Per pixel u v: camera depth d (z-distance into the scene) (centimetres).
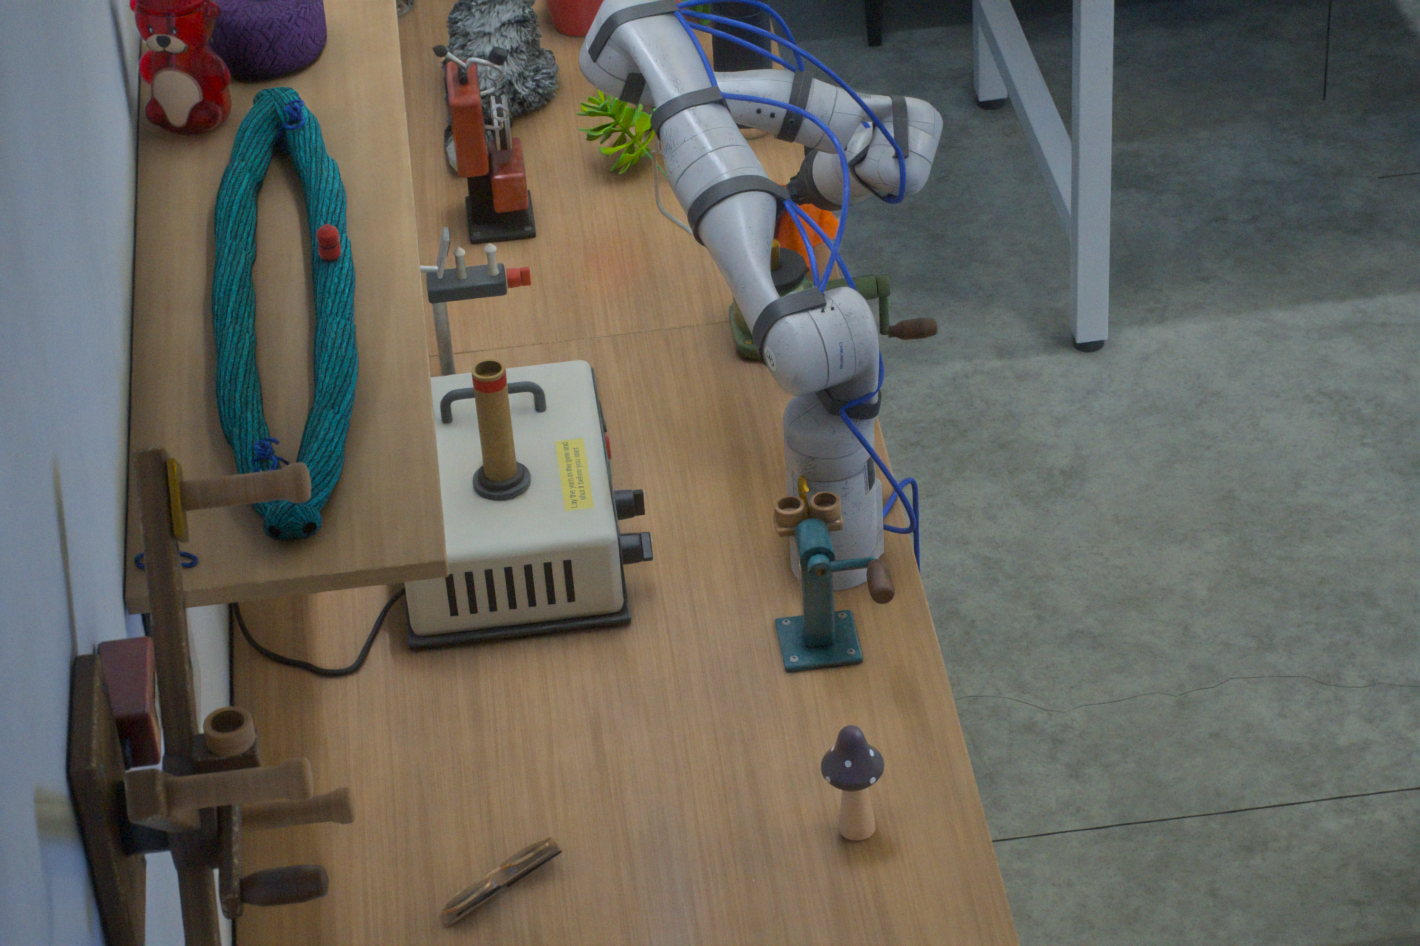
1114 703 460.7
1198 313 532.1
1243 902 429.4
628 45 346.5
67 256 251.5
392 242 297.5
